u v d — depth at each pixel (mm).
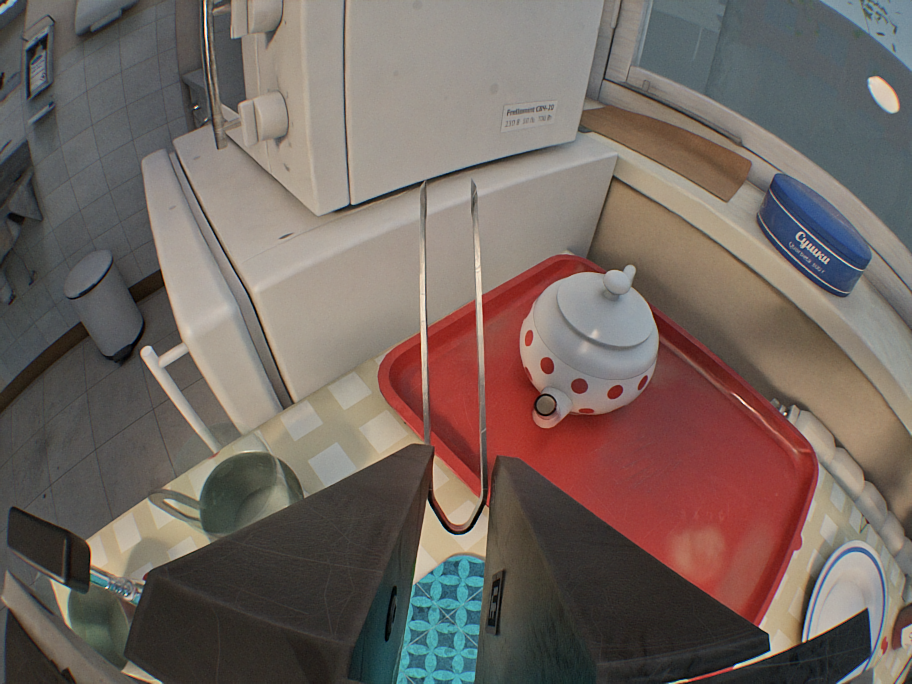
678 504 300
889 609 183
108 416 1024
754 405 360
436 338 375
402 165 318
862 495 359
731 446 338
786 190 378
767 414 350
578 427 342
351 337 377
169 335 1276
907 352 338
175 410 1091
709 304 604
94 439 957
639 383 294
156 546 231
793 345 500
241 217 323
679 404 366
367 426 328
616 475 315
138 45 696
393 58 239
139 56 734
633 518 291
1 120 325
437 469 311
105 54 605
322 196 286
